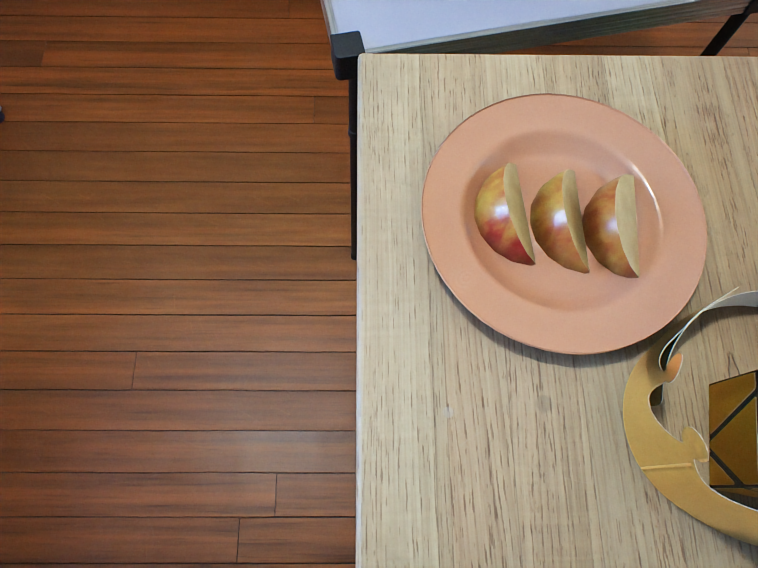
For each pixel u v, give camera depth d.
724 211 0.393
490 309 0.350
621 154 0.390
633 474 0.336
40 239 1.365
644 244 0.375
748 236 0.387
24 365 1.265
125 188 1.412
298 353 1.281
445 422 0.344
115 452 1.207
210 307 1.314
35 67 1.528
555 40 0.740
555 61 0.433
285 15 1.596
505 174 0.370
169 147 1.452
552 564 0.319
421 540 0.323
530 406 0.348
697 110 0.420
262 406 1.242
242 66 1.537
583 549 0.322
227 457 1.206
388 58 0.433
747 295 0.350
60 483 1.185
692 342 0.362
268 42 1.564
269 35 1.572
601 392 0.351
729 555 0.322
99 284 1.329
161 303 1.316
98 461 1.200
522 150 0.399
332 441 1.219
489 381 0.353
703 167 0.404
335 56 0.688
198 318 1.305
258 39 1.567
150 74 1.525
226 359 1.275
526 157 0.399
